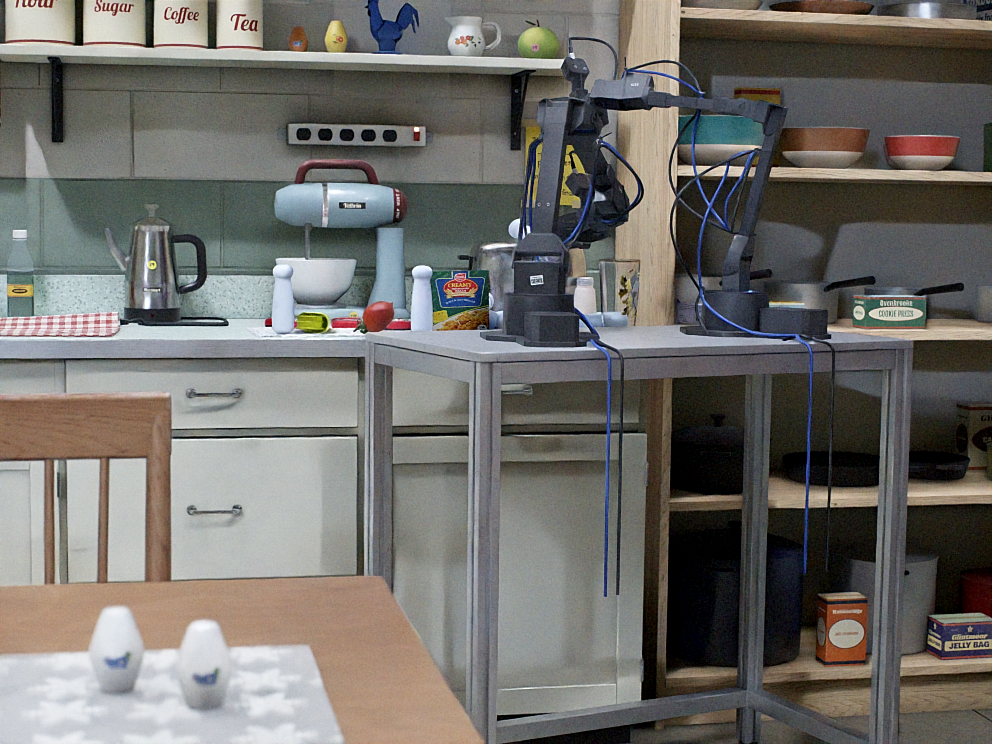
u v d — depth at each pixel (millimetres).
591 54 4075
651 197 3822
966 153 4275
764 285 4090
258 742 1274
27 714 1333
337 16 3948
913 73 4226
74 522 3357
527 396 3513
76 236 3881
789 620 3942
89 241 3888
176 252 3929
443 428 3506
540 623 3575
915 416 4316
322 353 3389
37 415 2007
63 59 3732
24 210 3853
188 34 3729
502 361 2806
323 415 3434
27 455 2008
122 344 3311
